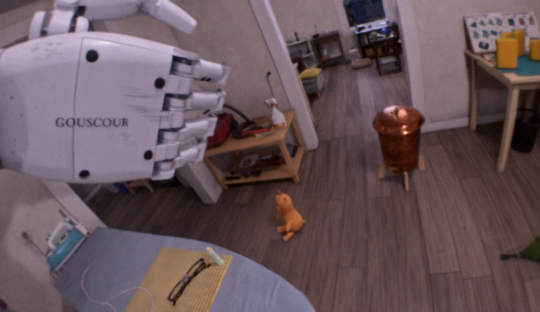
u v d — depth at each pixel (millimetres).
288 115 2129
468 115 1698
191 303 476
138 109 103
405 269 1119
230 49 1997
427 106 1798
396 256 1205
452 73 1545
